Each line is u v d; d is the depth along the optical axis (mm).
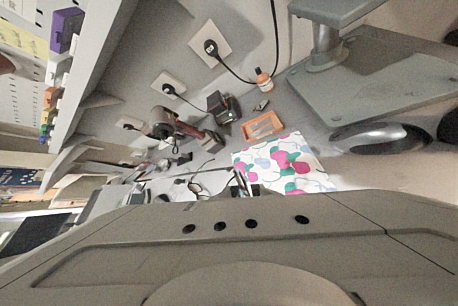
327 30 229
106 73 365
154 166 659
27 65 323
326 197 72
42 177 646
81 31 193
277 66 405
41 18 250
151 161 774
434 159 169
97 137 674
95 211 860
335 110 243
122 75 376
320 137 265
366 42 265
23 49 292
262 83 383
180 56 345
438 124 180
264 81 376
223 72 404
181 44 319
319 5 125
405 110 198
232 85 455
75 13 211
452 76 173
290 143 297
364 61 251
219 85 449
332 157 237
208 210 69
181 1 234
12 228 1636
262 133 349
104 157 980
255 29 307
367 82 231
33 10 239
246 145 376
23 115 476
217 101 401
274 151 312
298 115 317
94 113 507
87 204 1047
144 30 285
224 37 315
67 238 56
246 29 305
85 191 1141
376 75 228
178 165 548
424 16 336
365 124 177
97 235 56
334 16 107
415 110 200
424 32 375
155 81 377
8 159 508
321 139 262
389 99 202
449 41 410
